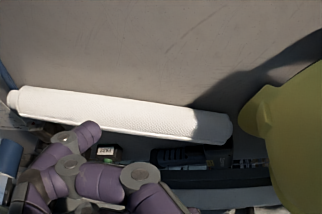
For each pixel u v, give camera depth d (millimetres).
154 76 199
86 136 133
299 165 131
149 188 85
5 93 232
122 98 224
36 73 196
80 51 170
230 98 224
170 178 418
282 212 337
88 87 219
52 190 87
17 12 123
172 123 219
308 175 121
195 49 165
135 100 227
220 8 127
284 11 119
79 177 92
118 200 90
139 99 236
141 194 82
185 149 316
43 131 271
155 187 86
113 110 209
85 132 133
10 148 405
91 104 206
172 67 187
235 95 218
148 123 215
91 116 206
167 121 218
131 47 166
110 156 350
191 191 367
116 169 97
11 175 390
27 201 68
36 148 324
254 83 197
